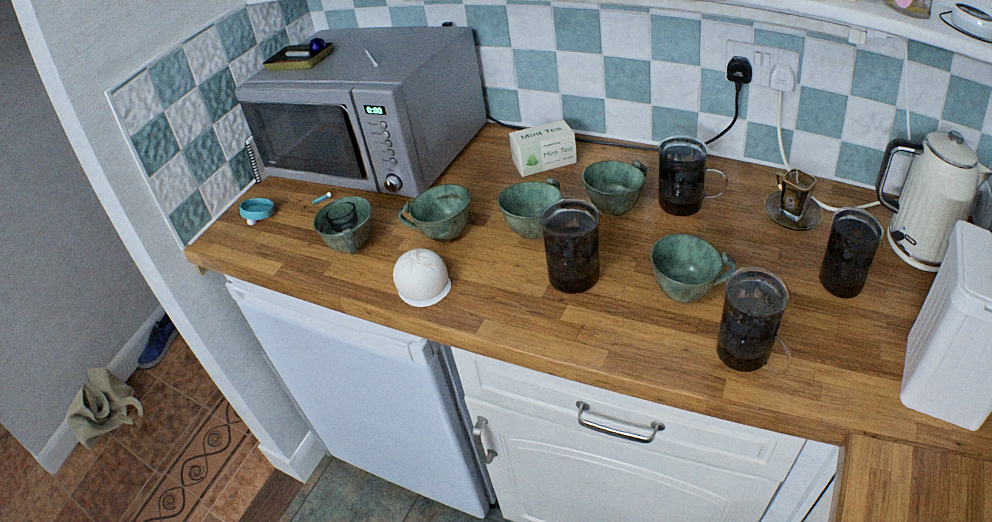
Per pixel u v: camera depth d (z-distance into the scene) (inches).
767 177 43.76
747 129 43.91
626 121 48.75
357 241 42.36
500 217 44.18
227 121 48.97
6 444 77.45
